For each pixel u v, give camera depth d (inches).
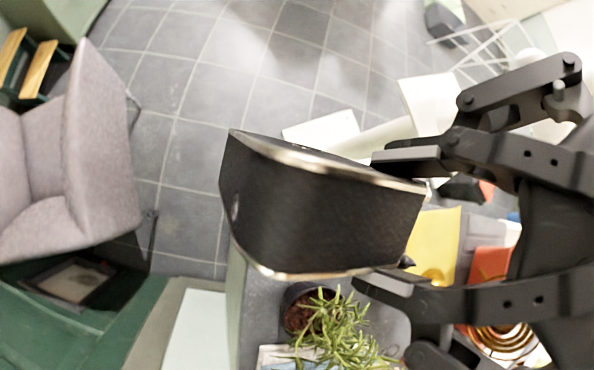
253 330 14.86
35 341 6.85
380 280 3.22
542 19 73.62
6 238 9.54
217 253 46.88
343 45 60.49
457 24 78.20
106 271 32.16
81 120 16.04
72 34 24.41
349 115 59.60
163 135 42.81
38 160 17.36
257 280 15.22
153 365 15.50
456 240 23.63
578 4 40.76
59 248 13.66
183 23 43.21
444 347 2.29
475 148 2.60
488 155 2.42
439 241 22.34
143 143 40.96
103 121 21.30
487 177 2.97
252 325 14.87
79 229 15.47
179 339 22.92
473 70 90.72
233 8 48.14
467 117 2.96
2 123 10.32
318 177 2.38
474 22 101.83
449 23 79.27
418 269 21.07
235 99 49.06
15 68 15.25
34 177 17.15
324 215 2.56
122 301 25.32
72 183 14.99
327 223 2.62
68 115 14.49
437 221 22.16
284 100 53.51
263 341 15.09
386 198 2.97
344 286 17.82
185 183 44.73
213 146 47.20
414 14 75.41
